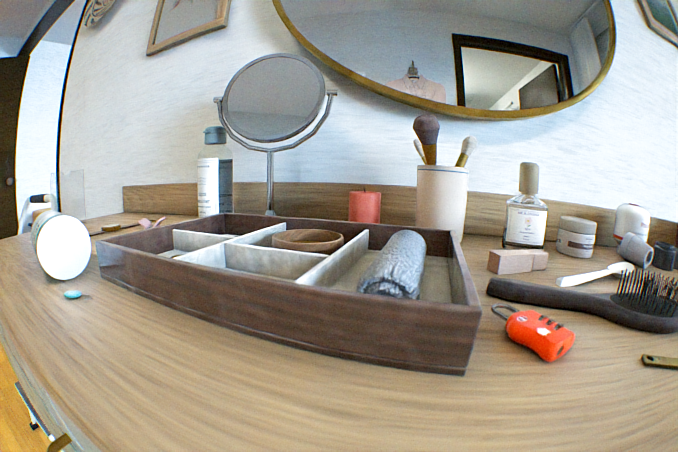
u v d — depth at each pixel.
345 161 0.481
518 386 0.095
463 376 0.110
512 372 0.106
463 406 0.091
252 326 0.143
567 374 0.093
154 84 0.567
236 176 0.544
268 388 0.106
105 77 0.622
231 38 0.491
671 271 0.190
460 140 0.420
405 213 0.452
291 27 0.428
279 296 0.133
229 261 0.234
